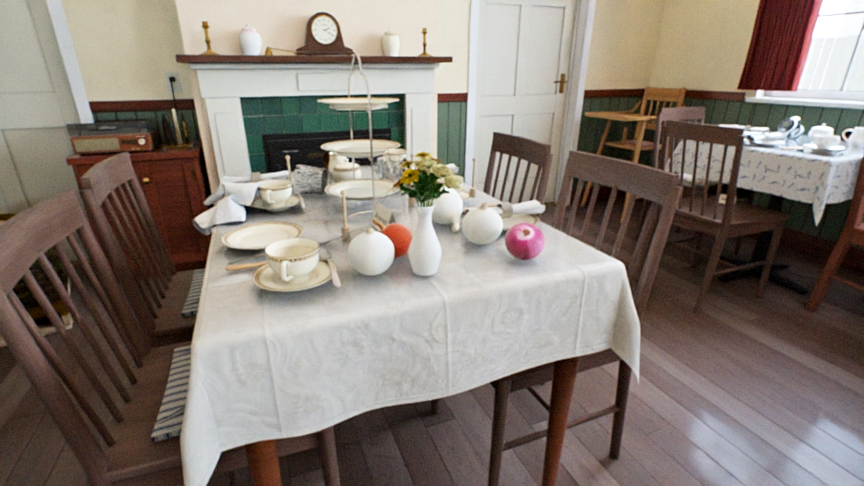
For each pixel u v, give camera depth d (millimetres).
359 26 2481
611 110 3666
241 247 892
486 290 766
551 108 3579
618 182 1197
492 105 3384
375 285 780
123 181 1296
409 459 1341
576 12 3347
